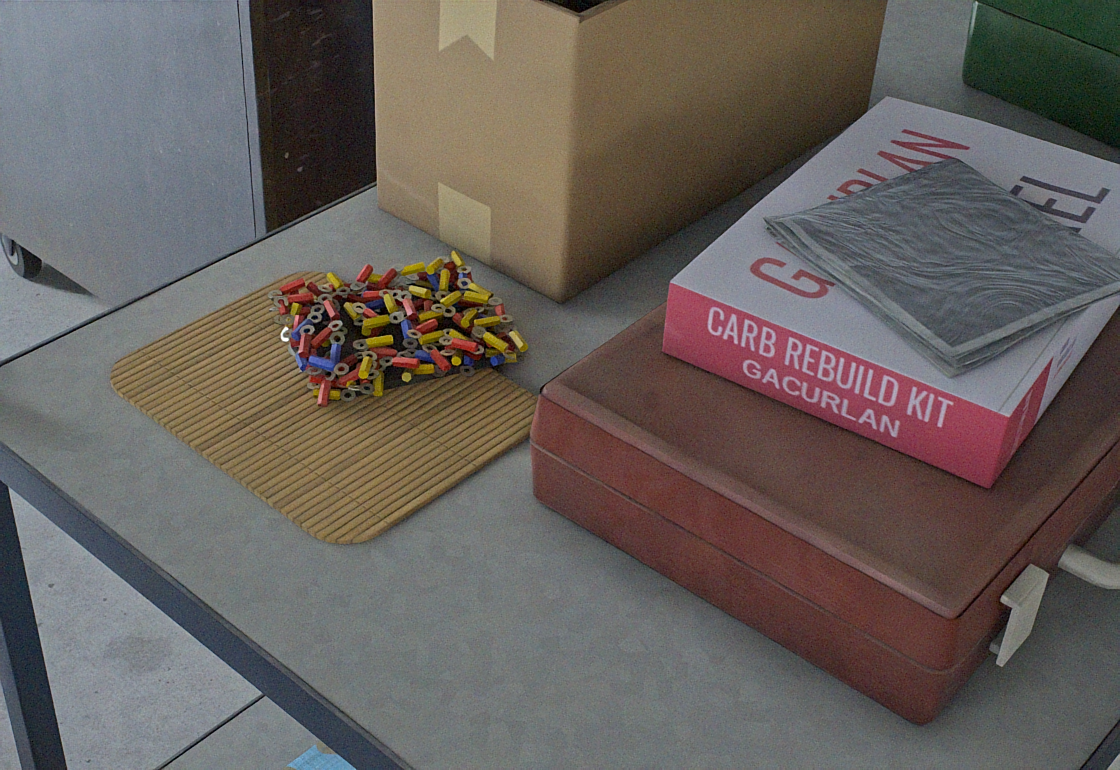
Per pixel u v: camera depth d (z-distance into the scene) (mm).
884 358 839
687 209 1172
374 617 858
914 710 804
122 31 2151
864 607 793
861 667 814
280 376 1015
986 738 811
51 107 2371
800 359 860
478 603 870
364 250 1141
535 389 1022
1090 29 1279
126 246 2402
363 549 899
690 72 1091
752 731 808
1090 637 871
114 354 1030
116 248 2426
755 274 895
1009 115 1352
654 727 807
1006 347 849
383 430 978
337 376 1010
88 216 2441
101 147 2324
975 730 815
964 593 773
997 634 834
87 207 2431
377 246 1146
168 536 900
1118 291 892
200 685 2129
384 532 911
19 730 1164
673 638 856
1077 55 1296
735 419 873
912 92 1377
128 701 2101
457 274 1096
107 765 2018
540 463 909
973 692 836
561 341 1065
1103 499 891
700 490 836
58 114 2366
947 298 875
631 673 835
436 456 961
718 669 840
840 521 812
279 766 1338
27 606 1098
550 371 1038
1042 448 866
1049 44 1310
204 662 2161
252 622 851
